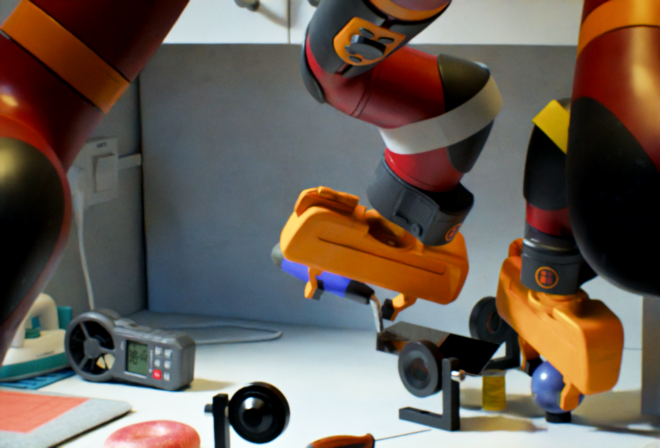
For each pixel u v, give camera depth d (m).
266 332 2.287
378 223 1.837
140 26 1.296
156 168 2.396
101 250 2.341
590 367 1.691
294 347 2.197
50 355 2.057
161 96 2.378
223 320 2.367
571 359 1.724
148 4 1.293
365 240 1.830
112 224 2.364
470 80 1.717
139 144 2.419
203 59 2.342
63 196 1.144
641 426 1.787
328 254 1.835
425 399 1.927
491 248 2.198
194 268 2.391
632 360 2.076
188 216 2.384
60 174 1.153
